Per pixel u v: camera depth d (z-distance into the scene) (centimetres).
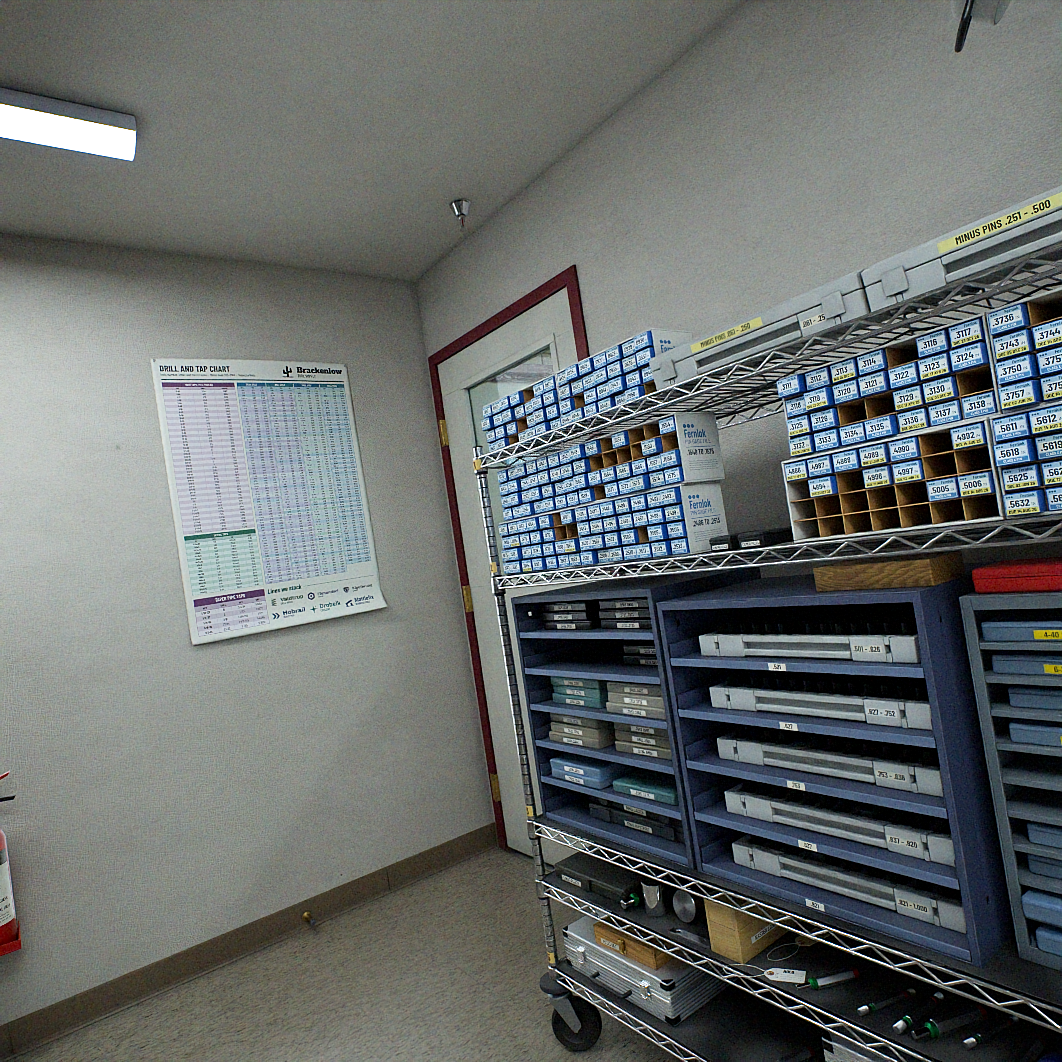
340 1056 192.5
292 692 273.7
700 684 148.6
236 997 228.2
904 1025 112.1
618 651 189.2
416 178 240.2
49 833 225.4
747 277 189.1
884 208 159.7
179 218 243.0
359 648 291.2
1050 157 134.9
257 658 267.7
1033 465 90.1
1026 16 135.7
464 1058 184.5
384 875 286.3
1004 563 105.1
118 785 237.5
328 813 276.5
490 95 202.9
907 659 109.0
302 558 281.4
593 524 155.1
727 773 134.2
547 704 180.4
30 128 177.5
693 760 142.3
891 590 108.1
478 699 316.3
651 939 163.0
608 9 176.8
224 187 228.7
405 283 322.9
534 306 260.2
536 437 165.3
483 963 226.6
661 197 209.1
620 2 175.1
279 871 263.8
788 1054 140.6
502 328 277.0
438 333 314.6
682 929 150.1
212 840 252.0
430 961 232.3
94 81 175.2
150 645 247.6
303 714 275.2
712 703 140.8
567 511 161.7
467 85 197.2
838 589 117.6
